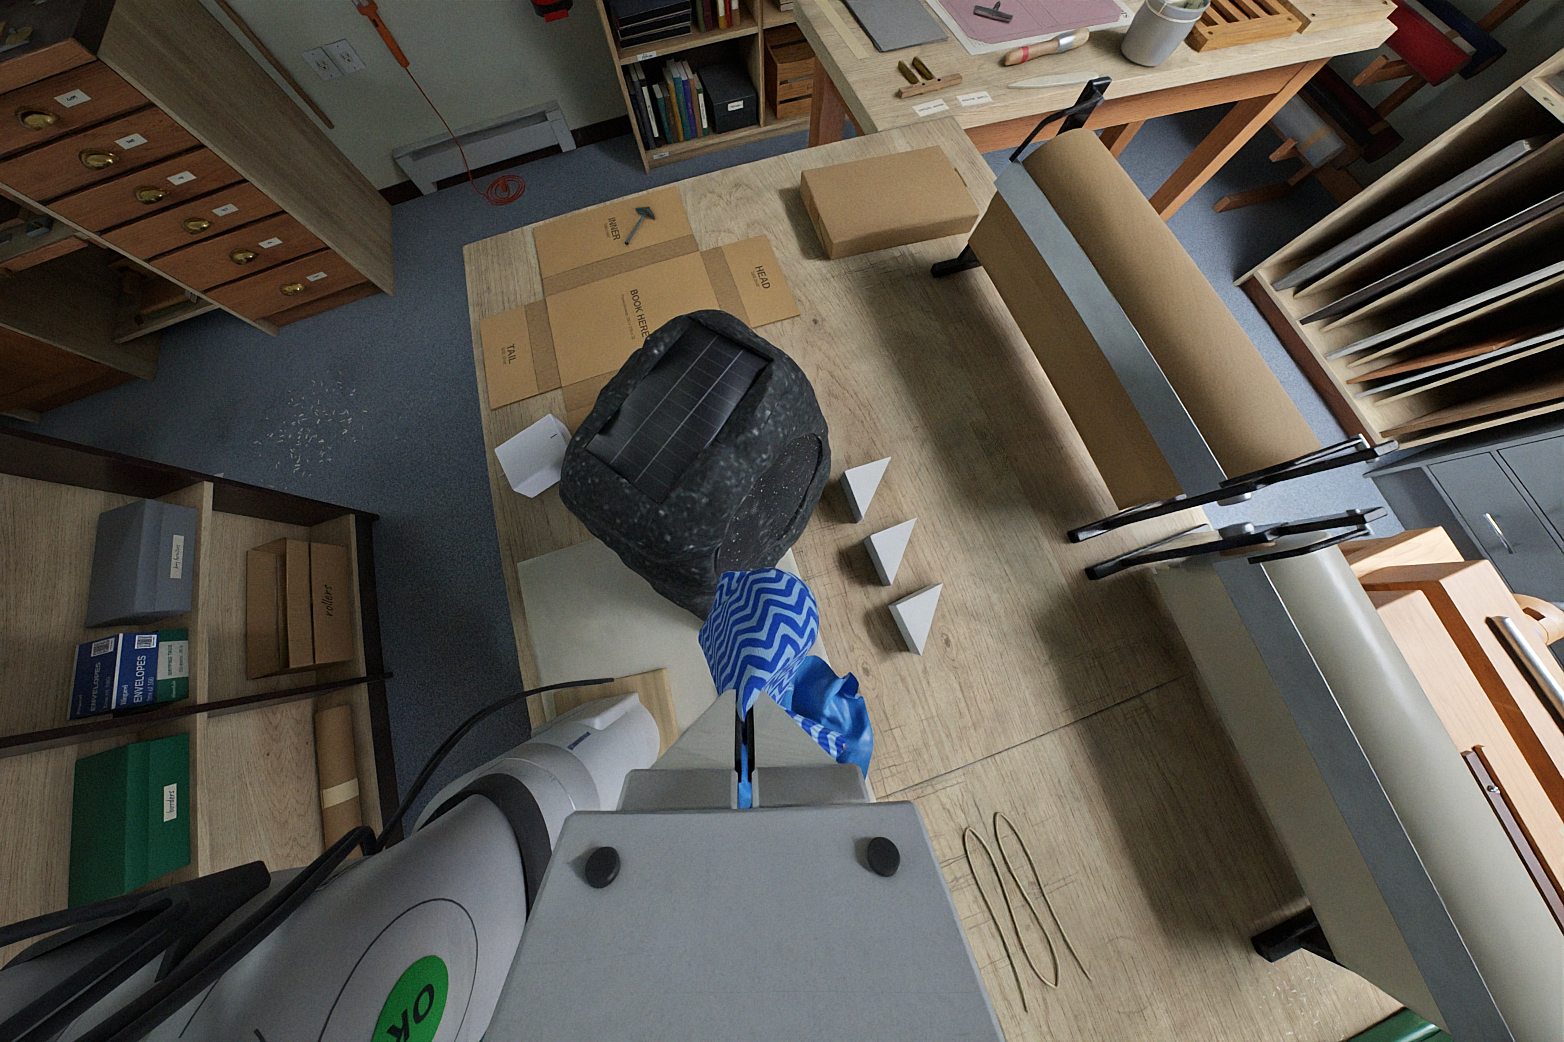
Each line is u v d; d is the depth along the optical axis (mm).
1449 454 1126
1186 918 343
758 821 73
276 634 1093
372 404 1508
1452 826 233
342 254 1414
